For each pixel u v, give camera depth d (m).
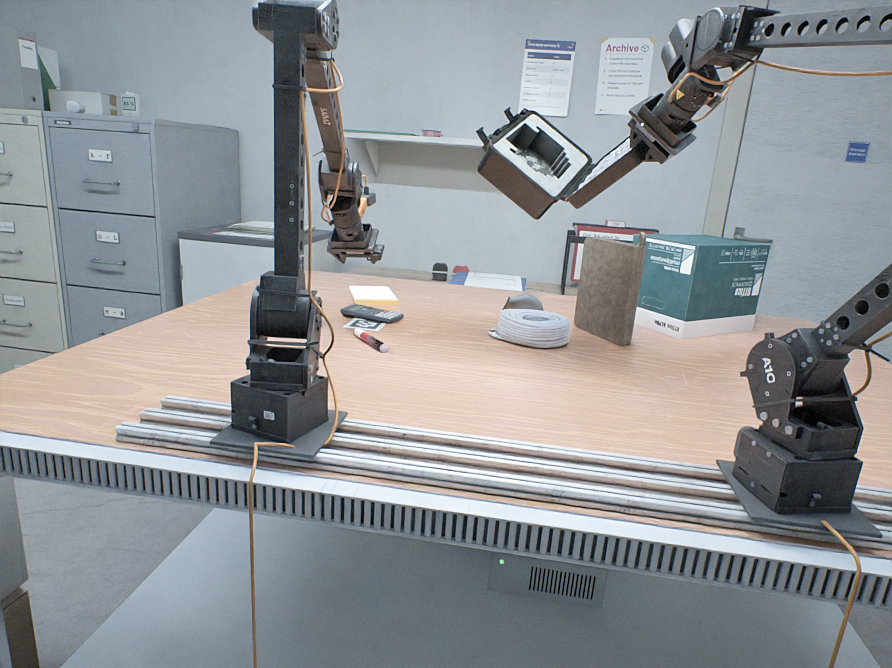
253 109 2.722
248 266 2.255
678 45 0.875
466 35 2.486
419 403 0.968
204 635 1.254
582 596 1.413
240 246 2.239
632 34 2.380
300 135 0.725
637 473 0.748
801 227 2.459
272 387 0.741
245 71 2.683
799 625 1.409
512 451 0.803
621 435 0.903
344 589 1.418
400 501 0.689
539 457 0.797
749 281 1.565
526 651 1.274
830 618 1.439
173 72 2.741
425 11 2.488
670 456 0.845
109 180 2.249
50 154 2.263
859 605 0.633
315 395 0.780
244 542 1.562
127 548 1.856
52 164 2.273
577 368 1.202
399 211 2.731
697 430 0.942
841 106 2.321
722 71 2.360
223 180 2.664
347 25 2.556
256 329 0.758
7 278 2.448
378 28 2.538
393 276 2.582
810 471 0.657
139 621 1.279
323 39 0.730
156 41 2.716
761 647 1.333
